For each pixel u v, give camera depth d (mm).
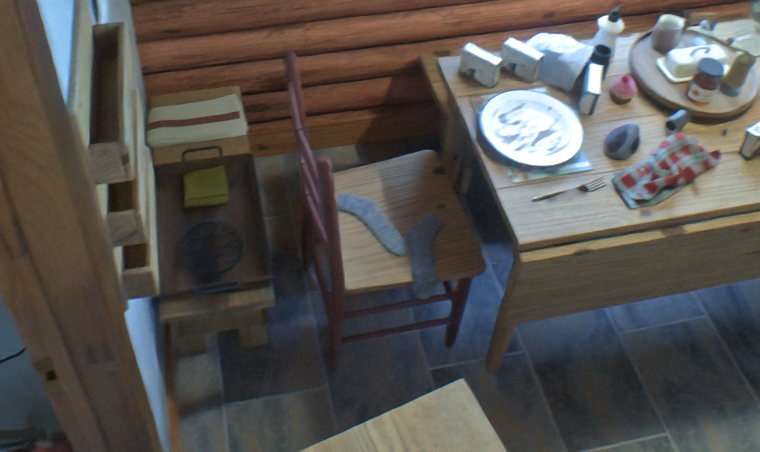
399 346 2369
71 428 1452
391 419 1266
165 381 2120
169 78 2649
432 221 2177
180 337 2269
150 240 1392
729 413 2201
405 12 2655
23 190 1010
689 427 2174
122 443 1529
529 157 1951
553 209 1859
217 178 2247
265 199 2787
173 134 2412
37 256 1102
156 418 1768
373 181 2294
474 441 1239
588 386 2270
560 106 2081
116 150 1139
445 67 2231
